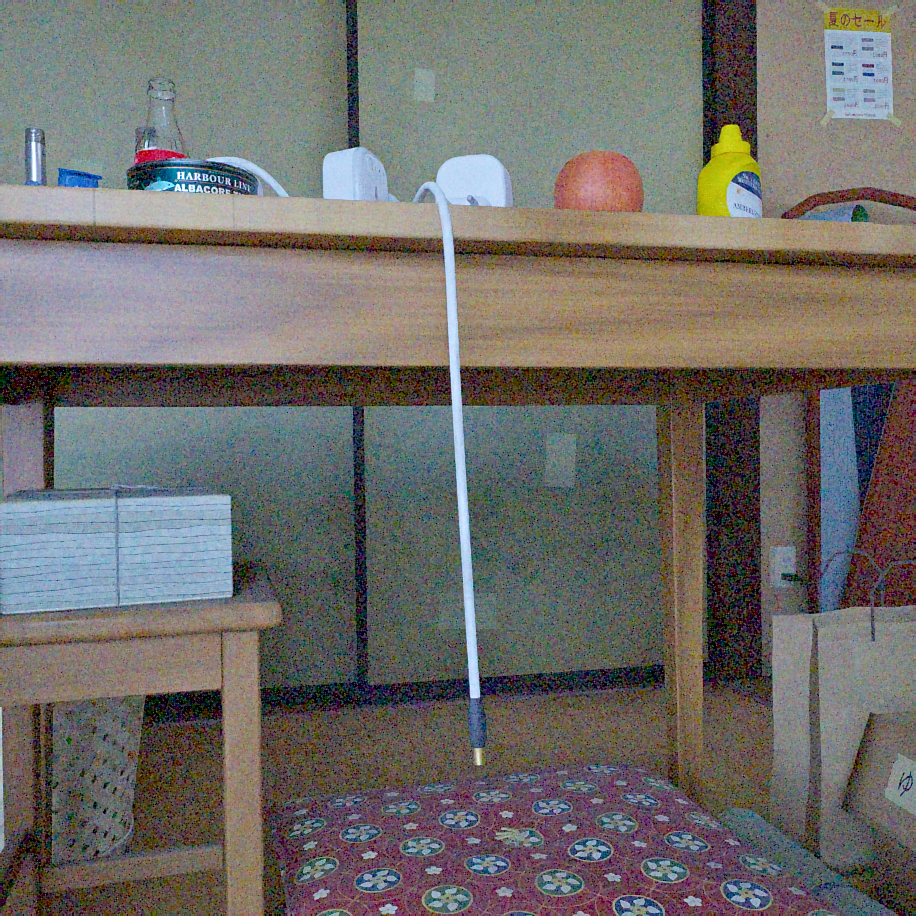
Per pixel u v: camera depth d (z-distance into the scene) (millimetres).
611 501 2067
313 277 569
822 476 1945
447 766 1563
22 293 533
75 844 1157
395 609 1964
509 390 1129
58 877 886
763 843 1055
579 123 2039
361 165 639
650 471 2087
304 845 877
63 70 1840
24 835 857
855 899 916
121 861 901
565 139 2033
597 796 963
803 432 2157
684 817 925
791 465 2151
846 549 1959
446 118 1974
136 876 905
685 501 1153
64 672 696
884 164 2194
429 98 1965
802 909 752
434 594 1982
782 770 1231
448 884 776
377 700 1957
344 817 935
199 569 724
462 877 788
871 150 2186
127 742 1228
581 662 2057
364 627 1949
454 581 1991
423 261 584
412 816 923
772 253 609
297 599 1954
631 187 621
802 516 2159
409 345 583
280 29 1931
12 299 532
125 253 545
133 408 1877
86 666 700
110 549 698
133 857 906
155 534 711
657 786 1010
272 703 1944
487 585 2007
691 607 1161
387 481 1957
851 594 1864
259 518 1934
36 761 876
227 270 558
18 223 503
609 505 2066
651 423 2086
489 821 907
